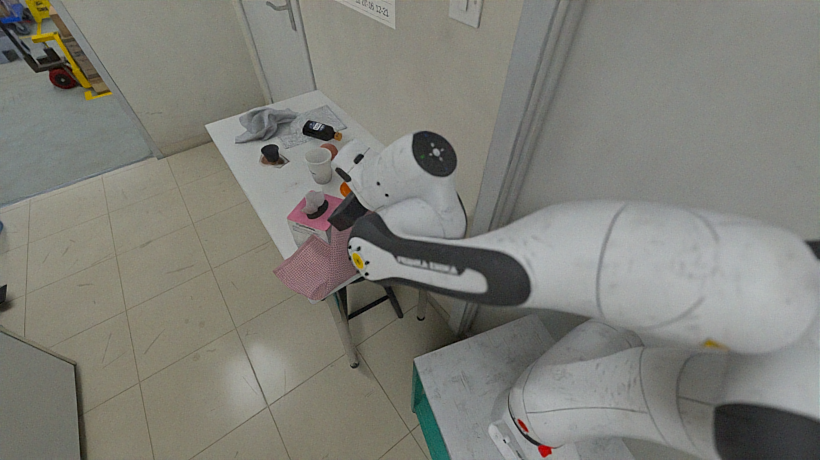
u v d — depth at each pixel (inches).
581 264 10.56
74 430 46.12
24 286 64.82
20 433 38.39
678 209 9.84
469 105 30.53
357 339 57.65
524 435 26.14
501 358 34.53
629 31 19.85
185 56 81.47
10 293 63.77
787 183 17.17
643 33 19.34
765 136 17.07
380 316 60.52
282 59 69.07
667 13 18.06
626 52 20.47
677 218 9.45
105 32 70.46
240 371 54.08
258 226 75.28
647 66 19.91
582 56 22.70
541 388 18.64
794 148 16.40
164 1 73.08
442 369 33.82
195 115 90.87
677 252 8.88
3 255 69.93
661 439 14.49
